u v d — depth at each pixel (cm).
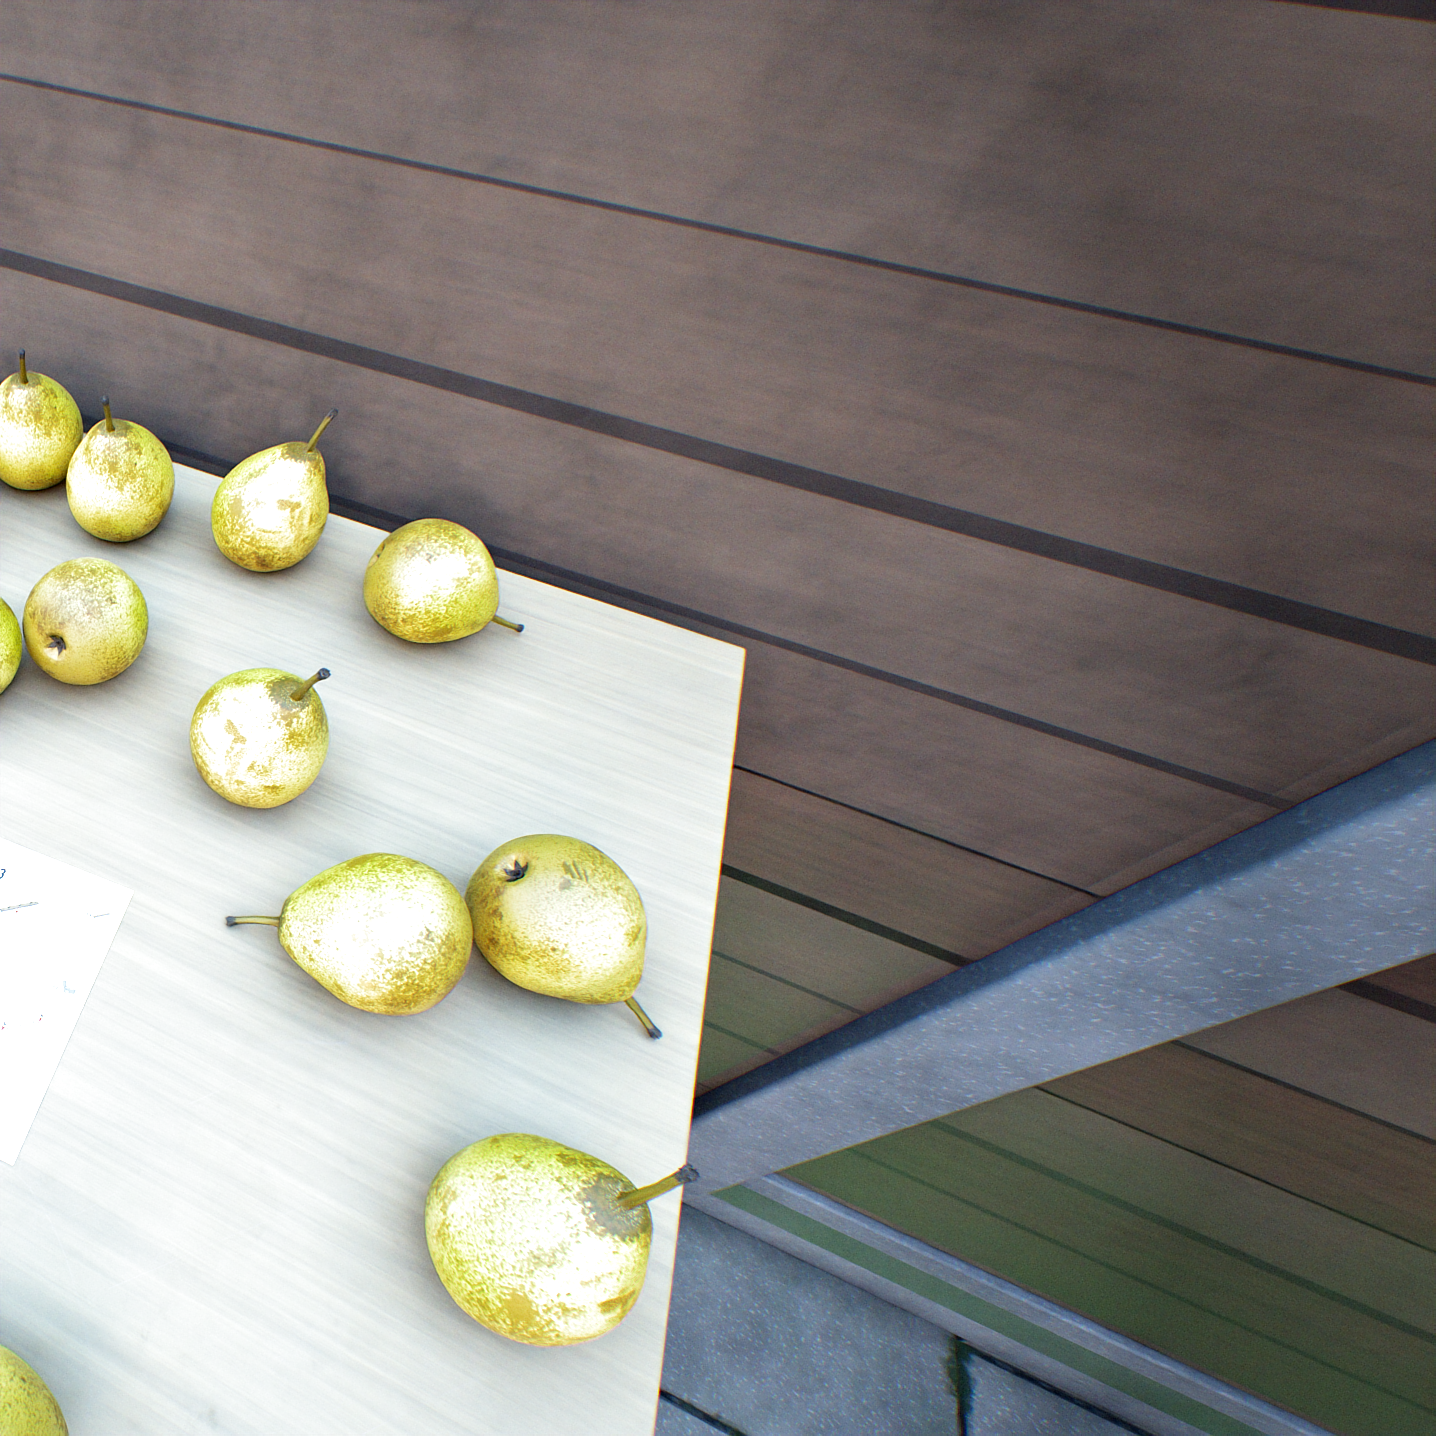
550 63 44.4
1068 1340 98.3
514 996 44.0
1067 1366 102.0
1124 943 59.8
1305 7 33.4
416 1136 40.2
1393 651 45.2
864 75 39.8
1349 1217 70.6
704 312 48.6
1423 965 55.0
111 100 55.1
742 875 74.8
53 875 47.6
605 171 46.4
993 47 37.5
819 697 60.9
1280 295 38.7
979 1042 71.6
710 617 60.5
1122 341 41.9
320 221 54.4
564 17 43.0
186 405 67.8
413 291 54.7
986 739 57.7
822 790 65.7
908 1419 103.8
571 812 50.2
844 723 61.3
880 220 42.8
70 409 61.3
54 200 61.3
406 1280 37.0
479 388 57.0
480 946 42.4
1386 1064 60.5
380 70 47.8
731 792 69.5
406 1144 40.0
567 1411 34.5
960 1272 98.8
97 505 58.3
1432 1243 68.8
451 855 48.5
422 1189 38.9
